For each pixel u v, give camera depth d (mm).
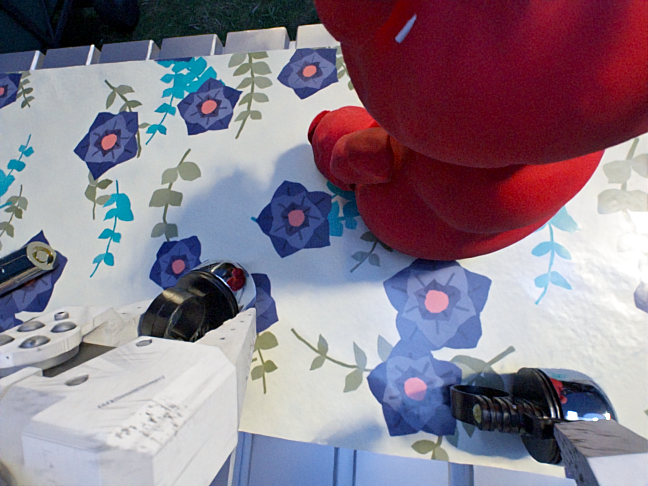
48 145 234
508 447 144
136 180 214
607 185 163
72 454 58
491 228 107
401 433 153
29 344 84
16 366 82
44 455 60
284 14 1179
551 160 62
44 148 234
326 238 182
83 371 79
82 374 78
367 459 153
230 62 224
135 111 228
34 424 62
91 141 228
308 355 168
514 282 160
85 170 223
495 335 156
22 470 62
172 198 206
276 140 203
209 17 1232
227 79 221
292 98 208
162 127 221
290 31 1156
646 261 152
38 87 251
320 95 205
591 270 155
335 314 171
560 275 157
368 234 178
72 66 250
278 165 198
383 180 114
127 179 215
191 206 202
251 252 187
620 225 158
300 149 198
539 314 155
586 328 150
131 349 91
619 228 158
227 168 204
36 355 84
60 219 217
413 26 52
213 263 157
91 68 246
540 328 153
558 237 161
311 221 186
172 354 88
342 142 126
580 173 90
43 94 248
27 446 61
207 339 114
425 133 63
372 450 153
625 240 156
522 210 96
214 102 218
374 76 64
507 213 97
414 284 168
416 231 127
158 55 251
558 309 154
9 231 222
